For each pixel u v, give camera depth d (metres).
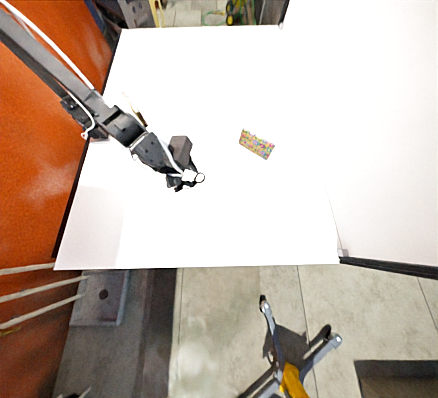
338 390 1.091
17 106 0.911
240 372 1.127
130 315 1.248
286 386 1.031
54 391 1.104
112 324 1.167
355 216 0.527
